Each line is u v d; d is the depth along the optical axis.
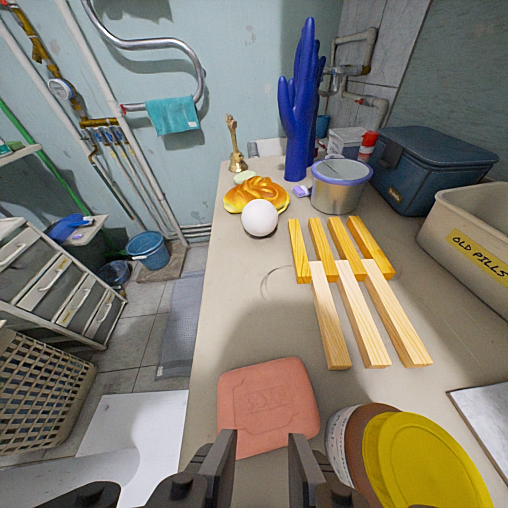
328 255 0.288
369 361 0.189
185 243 1.548
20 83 0.845
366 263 0.273
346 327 0.230
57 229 1.109
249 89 0.949
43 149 1.036
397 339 0.205
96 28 0.707
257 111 1.019
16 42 0.734
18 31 0.742
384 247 0.321
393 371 0.196
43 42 0.769
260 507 0.141
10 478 0.392
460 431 0.163
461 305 0.242
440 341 0.213
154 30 0.778
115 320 1.141
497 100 0.354
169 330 1.104
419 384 0.187
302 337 0.225
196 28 0.787
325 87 0.977
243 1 0.750
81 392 0.877
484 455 0.152
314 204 0.408
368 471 0.094
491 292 0.229
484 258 0.228
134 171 1.121
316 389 0.189
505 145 0.350
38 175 1.127
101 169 1.087
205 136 1.078
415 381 0.189
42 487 0.430
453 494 0.076
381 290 0.241
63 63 0.816
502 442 0.152
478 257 0.234
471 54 0.385
